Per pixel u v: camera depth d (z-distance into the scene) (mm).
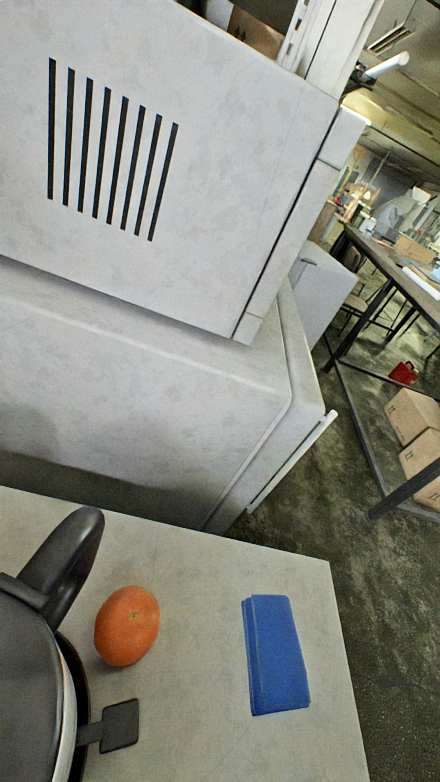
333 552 1414
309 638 399
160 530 425
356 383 2727
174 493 595
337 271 1676
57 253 383
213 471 547
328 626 418
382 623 1265
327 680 375
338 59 3409
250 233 360
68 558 191
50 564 183
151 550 402
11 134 313
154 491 593
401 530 1672
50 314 370
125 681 309
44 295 388
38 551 189
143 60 276
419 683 1159
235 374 421
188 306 420
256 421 466
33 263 392
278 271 386
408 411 2313
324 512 1561
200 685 328
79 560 258
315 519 1509
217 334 446
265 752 312
